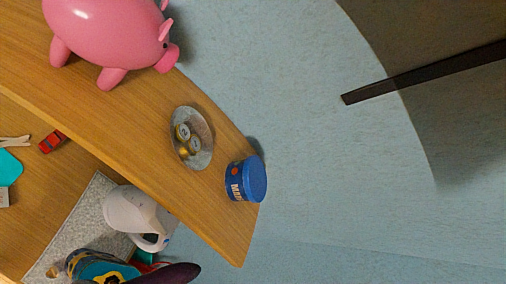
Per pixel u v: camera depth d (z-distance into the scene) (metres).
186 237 0.638
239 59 0.146
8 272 0.572
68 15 0.153
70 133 0.220
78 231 0.595
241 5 0.101
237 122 0.207
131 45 0.143
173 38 0.206
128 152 0.207
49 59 0.230
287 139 0.135
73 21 0.153
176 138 0.208
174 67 0.236
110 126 0.214
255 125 0.178
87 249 0.570
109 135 0.212
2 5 0.266
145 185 0.198
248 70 0.143
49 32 0.249
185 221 0.190
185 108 0.207
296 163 0.134
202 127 0.203
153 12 0.125
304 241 0.159
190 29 0.176
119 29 0.137
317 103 0.076
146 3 0.123
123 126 0.214
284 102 0.117
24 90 0.227
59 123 0.218
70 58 0.238
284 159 0.153
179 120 0.214
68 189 0.634
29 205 0.625
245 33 0.118
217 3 0.123
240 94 0.175
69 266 0.521
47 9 0.170
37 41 0.245
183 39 0.195
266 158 0.187
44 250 0.586
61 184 0.639
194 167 0.189
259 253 0.278
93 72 0.232
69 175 0.645
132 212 0.457
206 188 0.191
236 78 0.166
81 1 0.139
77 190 0.632
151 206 0.393
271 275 0.207
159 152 0.205
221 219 0.178
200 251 0.520
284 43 0.083
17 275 0.569
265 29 0.094
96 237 0.587
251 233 0.166
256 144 0.194
